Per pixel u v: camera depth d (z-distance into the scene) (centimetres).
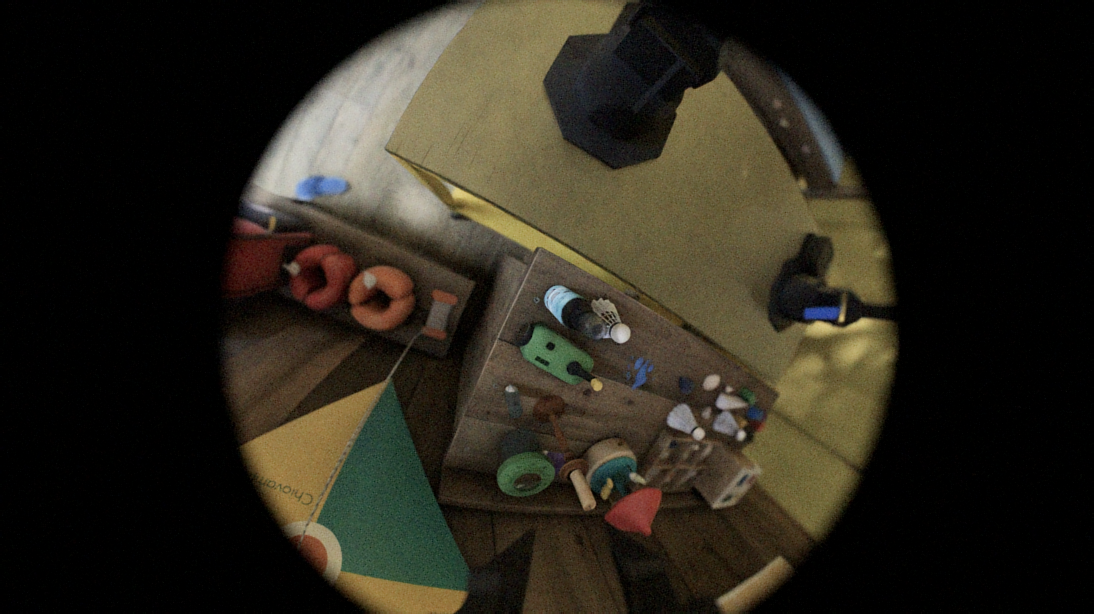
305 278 49.6
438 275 69.2
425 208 86.2
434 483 37.2
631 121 25.7
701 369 50.5
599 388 35.3
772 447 100.6
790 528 66.6
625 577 12.4
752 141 37.5
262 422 26.6
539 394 40.2
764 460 101.4
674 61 17.9
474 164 27.9
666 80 19.6
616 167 32.0
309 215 52.3
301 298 49.1
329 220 54.8
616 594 30.7
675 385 49.5
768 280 50.5
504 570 11.0
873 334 74.2
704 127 34.1
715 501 57.7
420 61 65.7
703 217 39.7
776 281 51.1
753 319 53.0
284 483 19.8
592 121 28.7
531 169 30.0
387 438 35.0
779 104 75.3
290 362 40.2
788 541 57.8
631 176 33.9
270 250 38.7
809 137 79.5
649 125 27.2
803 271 52.5
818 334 98.5
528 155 29.3
